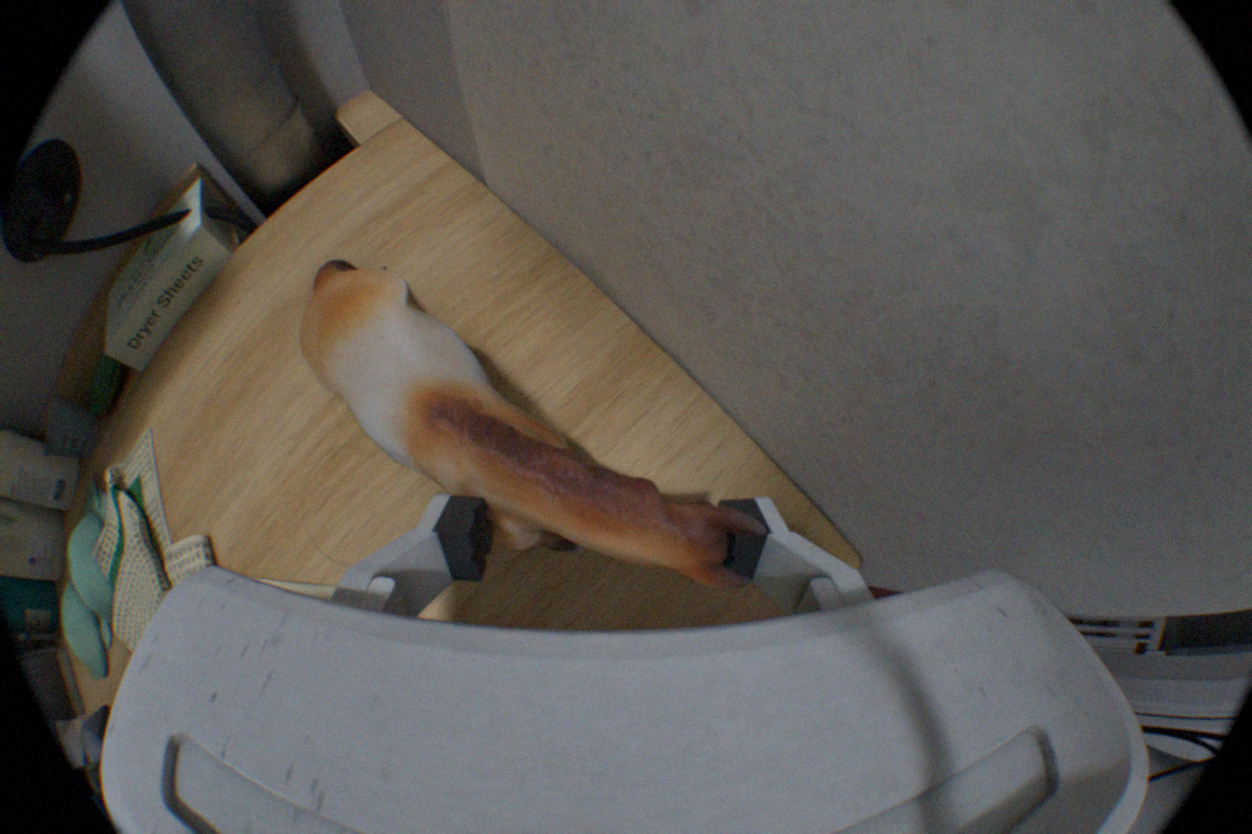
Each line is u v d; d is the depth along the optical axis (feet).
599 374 0.804
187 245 0.571
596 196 0.606
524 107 0.537
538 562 0.699
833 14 0.174
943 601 0.192
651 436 0.786
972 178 0.197
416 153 0.908
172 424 0.613
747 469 0.793
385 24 0.560
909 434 0.445
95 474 0.472
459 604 0.657
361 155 0.891
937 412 0.383
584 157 0.544
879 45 0.172
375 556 0.240
